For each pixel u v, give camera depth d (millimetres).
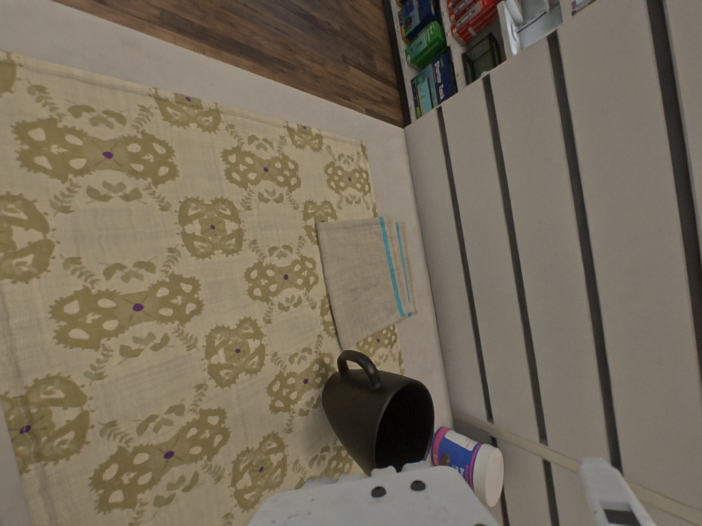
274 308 244
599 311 284
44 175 152
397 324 374
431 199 419
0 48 145
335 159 320
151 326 180
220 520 196
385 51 1935
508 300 348
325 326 284
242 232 232
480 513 67
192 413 192
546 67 277
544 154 291
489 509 423
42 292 147
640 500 270
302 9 1405
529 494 366
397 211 402
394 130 420
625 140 240
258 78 259
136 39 192
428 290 441
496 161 335
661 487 256
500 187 335
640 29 221
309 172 290
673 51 210
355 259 321
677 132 222
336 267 297
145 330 178
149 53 197
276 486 229
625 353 263
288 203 268
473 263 379
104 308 165
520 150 309
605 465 104
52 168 155
